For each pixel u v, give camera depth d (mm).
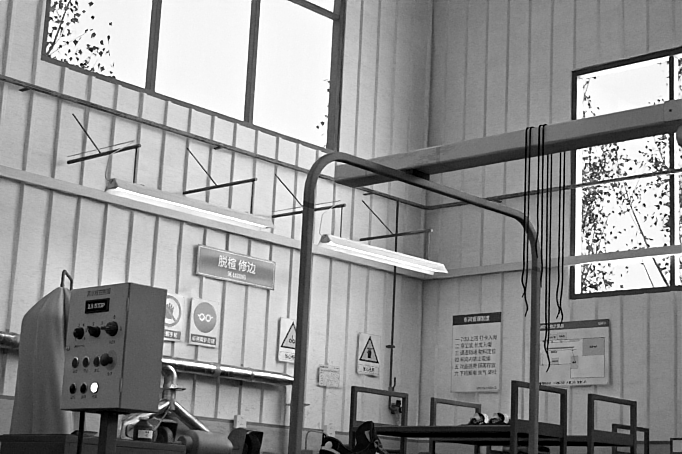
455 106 10238
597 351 8920
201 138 8486
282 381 8725
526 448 8709
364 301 9598
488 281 9697
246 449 7944
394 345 9792
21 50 7633
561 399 6133
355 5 9886
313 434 9034
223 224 8574
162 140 8344
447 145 3822
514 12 10006
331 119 9628
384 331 9702
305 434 8977
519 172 9688
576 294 9168
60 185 7660
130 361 3890
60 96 7708
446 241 10046
